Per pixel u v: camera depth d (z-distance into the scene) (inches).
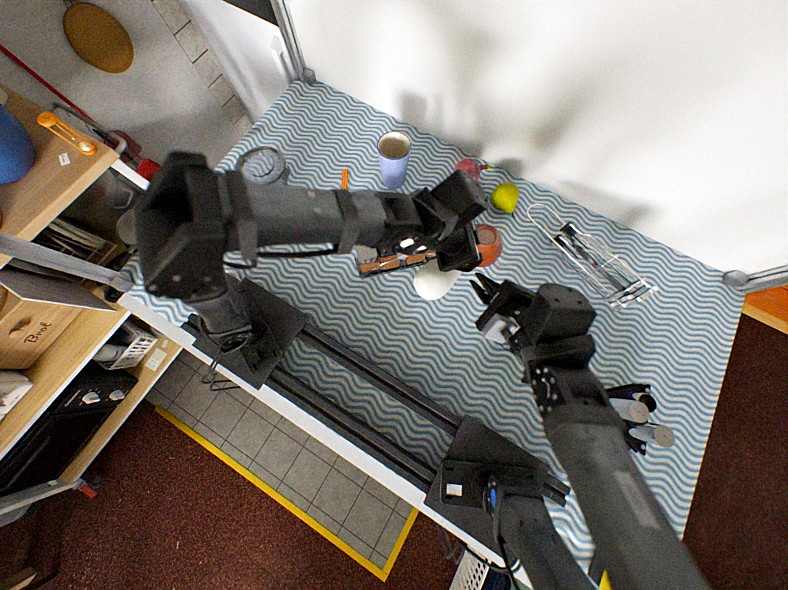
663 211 25.87
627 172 24.58
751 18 14.85
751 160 19.64
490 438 22.22
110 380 43.54
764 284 25.89
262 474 49.78
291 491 49.09
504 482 17.06
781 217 21.59
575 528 22.18
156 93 43.40
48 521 47.90
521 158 28.87
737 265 26.64
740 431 51.98
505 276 27.82
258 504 48.56
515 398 24.74
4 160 24.26
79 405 40.76
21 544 47.05
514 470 21.28
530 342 15.40
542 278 27.78
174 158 9.00
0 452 33.60
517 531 14.17
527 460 21.81
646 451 23.66
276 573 45.99
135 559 46.49
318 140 32.22
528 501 15.50
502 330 15.44
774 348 56.07
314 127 32.72
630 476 9.58
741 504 48.89
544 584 11.59
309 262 28.16
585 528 22.18
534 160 28.29
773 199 20.89
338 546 46.91
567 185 28.75
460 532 22.16
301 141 32.17
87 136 28.08
